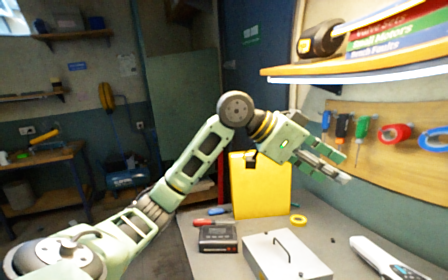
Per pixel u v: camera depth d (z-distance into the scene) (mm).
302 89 1171
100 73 2965
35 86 2911
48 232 2889
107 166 3080
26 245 264
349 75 607
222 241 925
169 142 2415
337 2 949
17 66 2823
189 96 2290
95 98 3054
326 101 1021
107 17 2785
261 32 1503
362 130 838
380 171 858
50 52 2818
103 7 2750
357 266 811
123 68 2984
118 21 2813
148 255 2274
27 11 2685
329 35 792
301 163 573
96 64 2926
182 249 2282
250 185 1051
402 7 538
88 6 2729
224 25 2035
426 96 744
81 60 2888
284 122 472
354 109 904
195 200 2756
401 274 716
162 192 556
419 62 496
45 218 3212
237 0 1743
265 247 824
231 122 492
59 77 2794
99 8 2748
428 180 757
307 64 828
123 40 2883
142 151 3384
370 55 610
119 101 3109
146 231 507
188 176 552
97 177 3416
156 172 3528
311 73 712
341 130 915
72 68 2900
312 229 993
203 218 1167
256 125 494
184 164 534
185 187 550
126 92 3085
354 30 626
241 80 1902
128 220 471
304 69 738
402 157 793
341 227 983
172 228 2605
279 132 480
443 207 764
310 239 943
